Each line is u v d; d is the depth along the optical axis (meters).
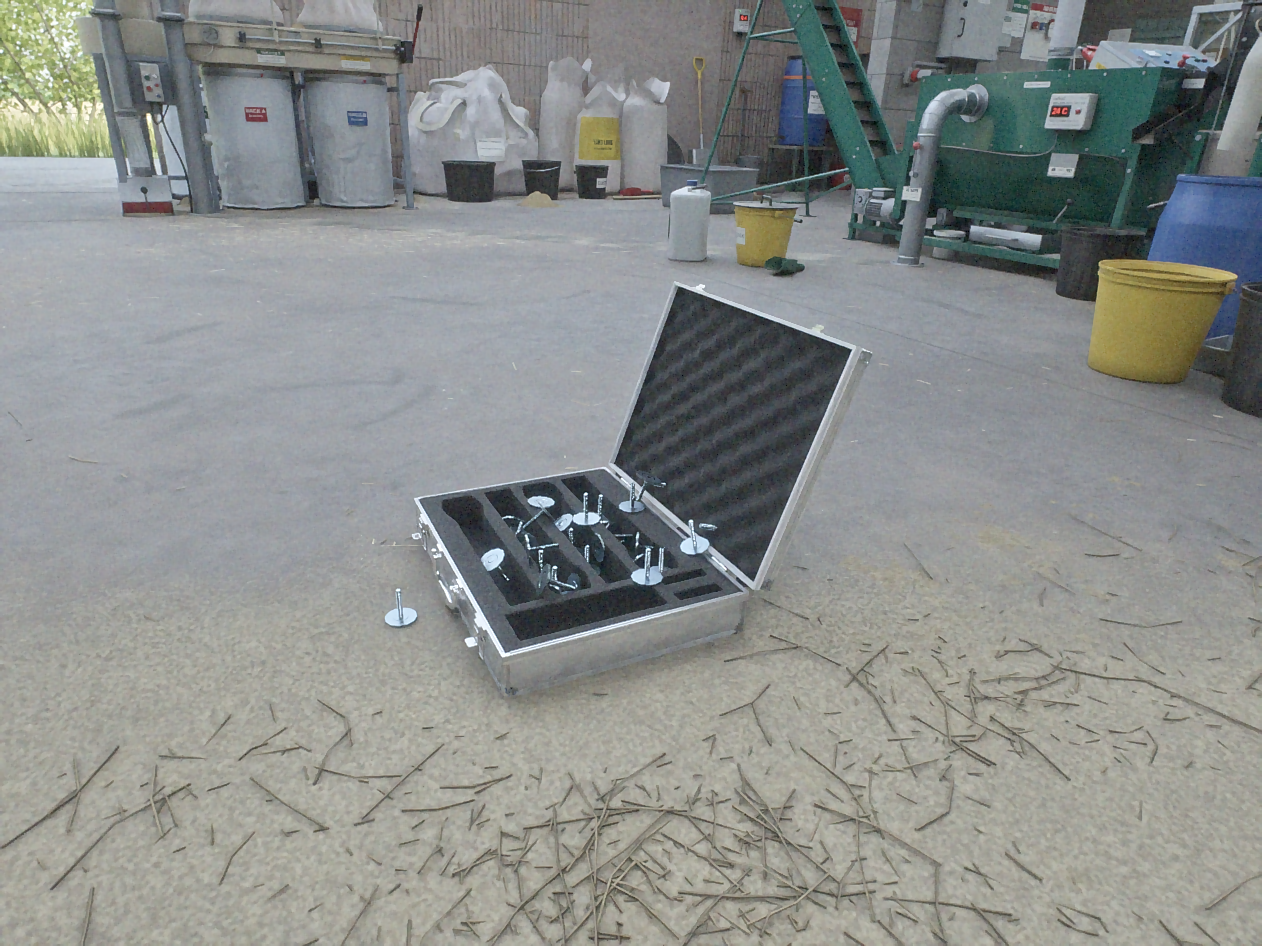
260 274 2.922
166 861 0.626
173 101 4.336
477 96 6.106
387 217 4.730
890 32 6.084
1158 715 0.828
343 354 1.981
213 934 0.572
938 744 0.777
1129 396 1.884
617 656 0.865
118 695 0.801
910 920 0.601
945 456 1.487
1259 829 0.694
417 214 4.934
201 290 2.626
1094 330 2.081
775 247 3.453
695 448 1.087
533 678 0.823
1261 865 0.659
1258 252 2.163
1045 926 0.601
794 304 2.755
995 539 1.183
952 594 1.037
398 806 0.684
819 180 8.720
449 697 0.815
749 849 0.656
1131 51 4.152
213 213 4.550
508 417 1.600
